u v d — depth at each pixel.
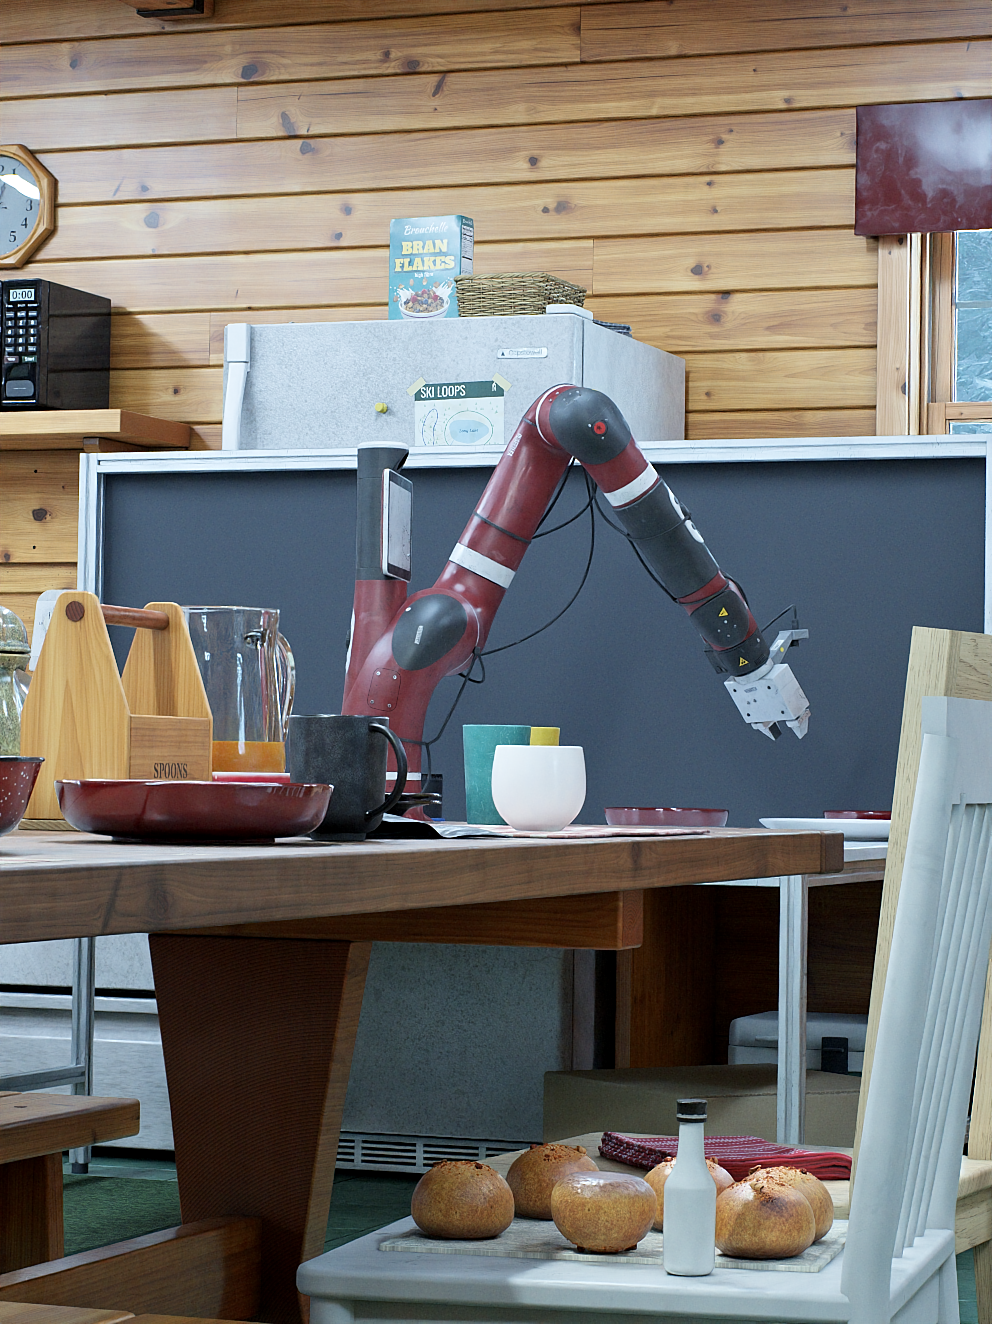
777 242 7.282
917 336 7.219
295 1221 3.378
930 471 6.205
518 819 3.186
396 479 5.265
